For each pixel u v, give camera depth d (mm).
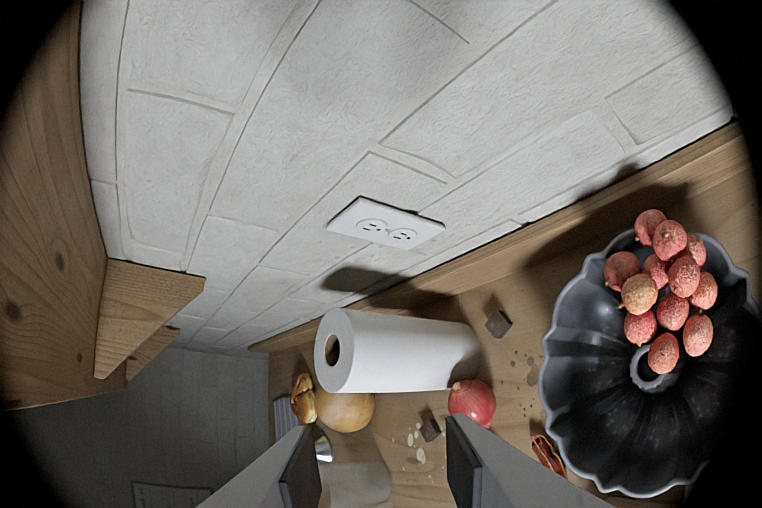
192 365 1594
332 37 174
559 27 153
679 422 238
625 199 296
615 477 240
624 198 294
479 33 172
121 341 433
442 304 623
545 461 369
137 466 1229
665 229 207
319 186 323
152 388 1430
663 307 215
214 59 178
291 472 65
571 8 138
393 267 528
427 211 373
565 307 342
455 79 207
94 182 277
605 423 318
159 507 1194
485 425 470
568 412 328
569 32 155
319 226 399
